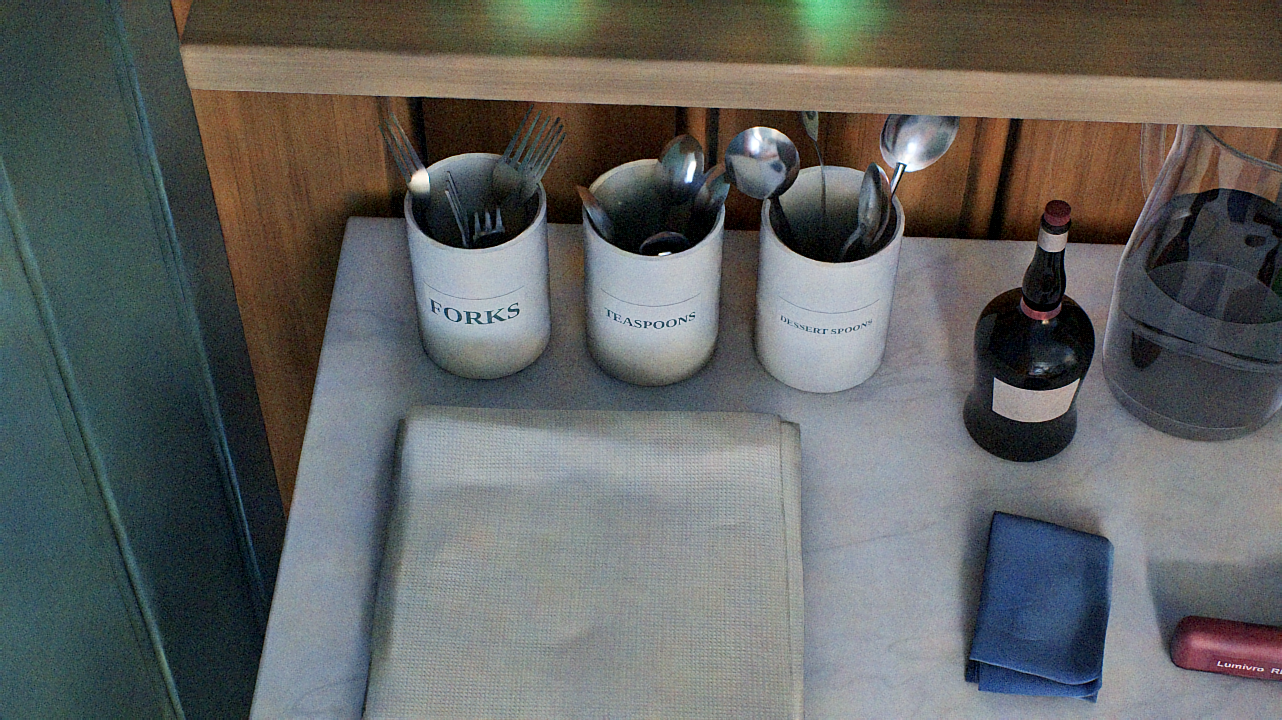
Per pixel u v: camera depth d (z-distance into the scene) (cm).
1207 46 80.0
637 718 95.3
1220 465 109.2
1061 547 103.6
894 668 100.9
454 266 105.6
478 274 106.0
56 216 94.2
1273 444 110.1
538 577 100.6
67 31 94.6
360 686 100.2
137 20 106.1
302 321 133.0
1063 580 102.5
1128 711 99.4
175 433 117.3
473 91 80.9
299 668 100.8
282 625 102.4
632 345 109.9
